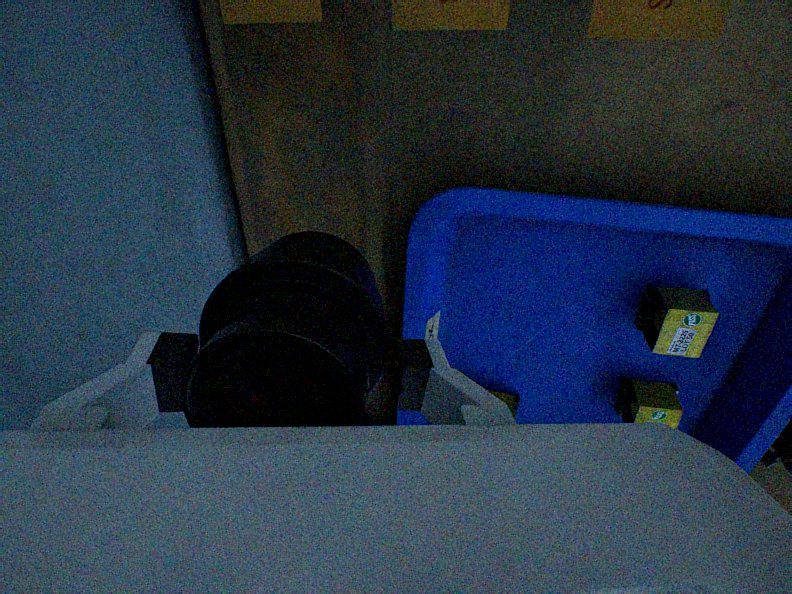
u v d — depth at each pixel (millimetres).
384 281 329
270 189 308
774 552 81
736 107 226
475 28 186
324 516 78
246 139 292
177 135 281
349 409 124
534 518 83
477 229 289
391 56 248
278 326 112
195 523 74
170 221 284
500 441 98
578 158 255
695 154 241
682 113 232
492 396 123
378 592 69
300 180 300
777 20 205
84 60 212
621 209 234
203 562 69
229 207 349
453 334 338
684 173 247
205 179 315
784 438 318
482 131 258
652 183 254
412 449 93
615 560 79
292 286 137
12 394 197
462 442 97
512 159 263
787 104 221
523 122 251
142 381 117
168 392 125
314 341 112
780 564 79
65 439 85
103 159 229
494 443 98
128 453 84
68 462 81
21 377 200
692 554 82
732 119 229
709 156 240
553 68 234
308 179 298
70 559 67
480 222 286
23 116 188
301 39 253
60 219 210
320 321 123
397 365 144
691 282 277
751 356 290
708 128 234
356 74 257
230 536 73
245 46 262
